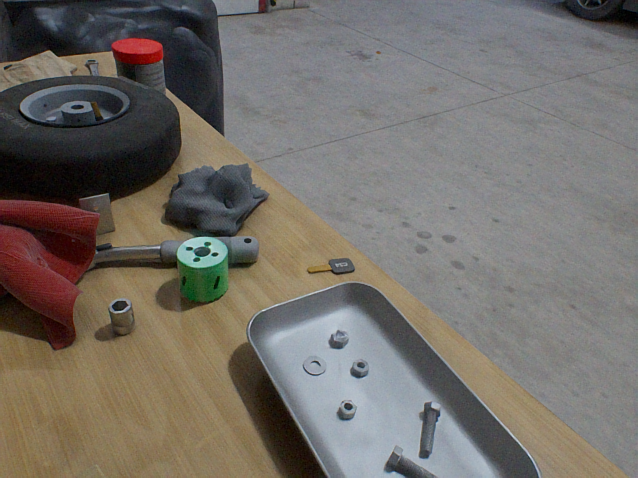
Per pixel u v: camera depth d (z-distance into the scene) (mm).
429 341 487
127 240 567
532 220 2444
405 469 369
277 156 2725
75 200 619
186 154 735
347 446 379
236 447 384
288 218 630
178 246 534
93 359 436
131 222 594
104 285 508
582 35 5506
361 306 492
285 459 380
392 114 3325
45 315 445
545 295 2010
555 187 2728
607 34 5640
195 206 577
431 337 492
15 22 1107
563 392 1637
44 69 857
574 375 1698
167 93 904
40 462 362
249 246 542
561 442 413
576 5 6180
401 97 3582
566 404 1600
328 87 3609
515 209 2511
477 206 2501
